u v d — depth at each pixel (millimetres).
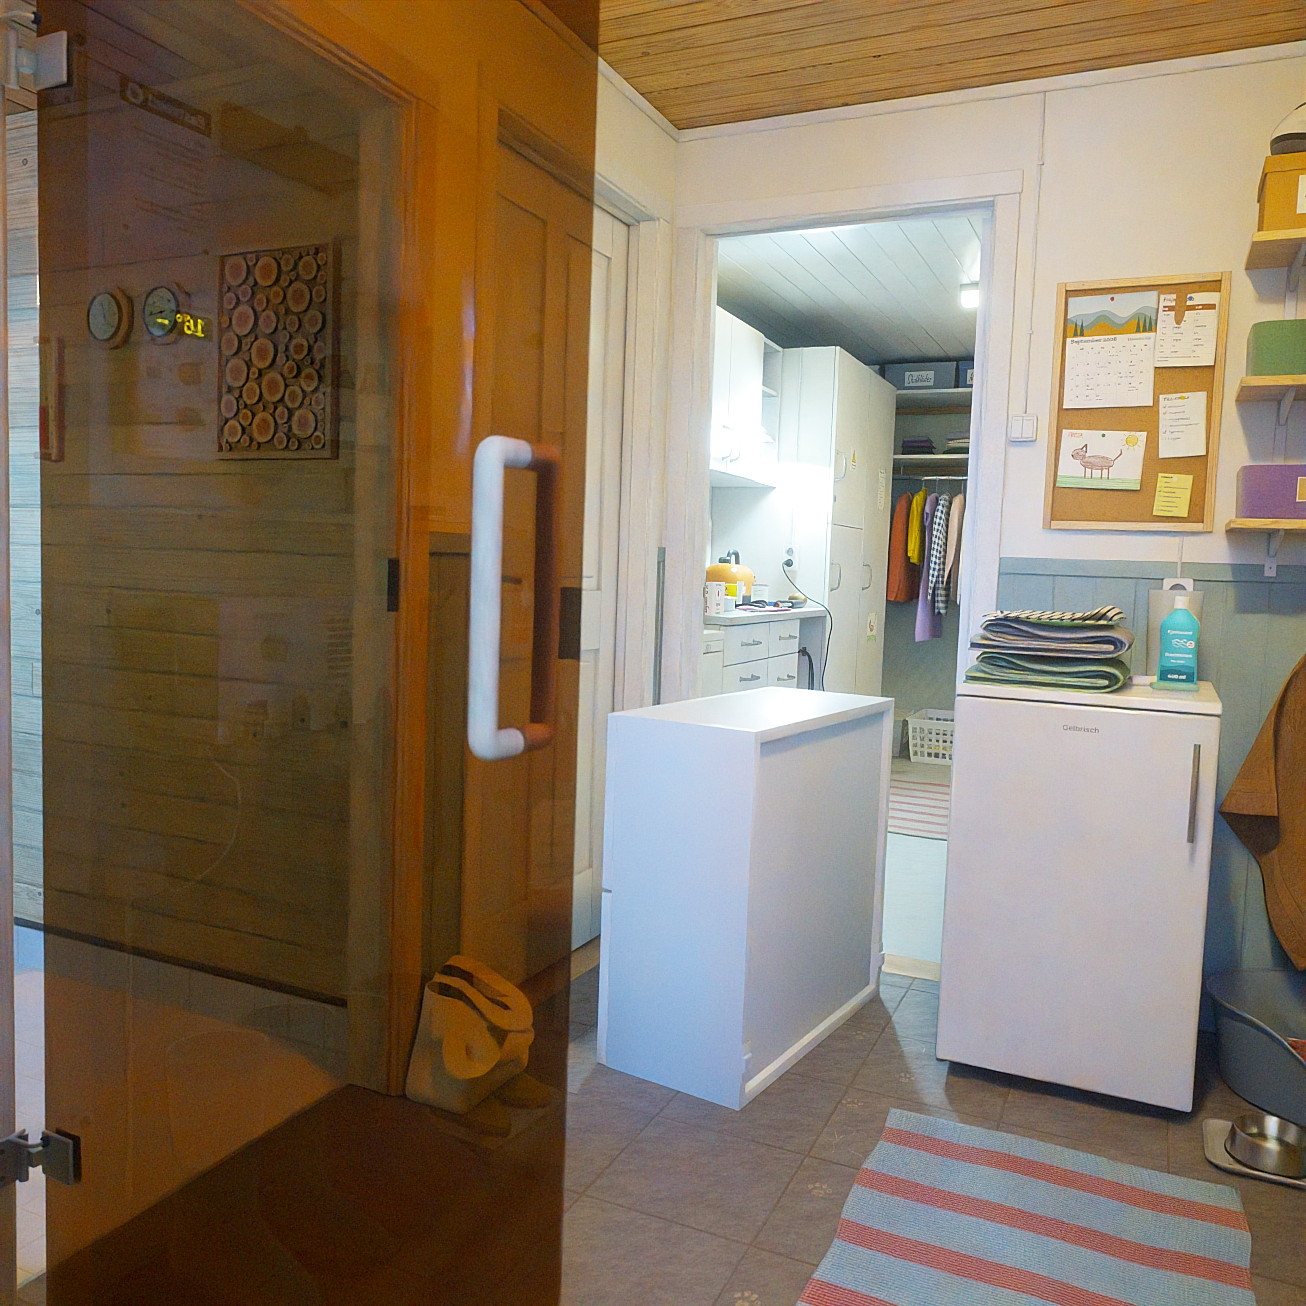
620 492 3101
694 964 2228
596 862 3113
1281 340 2305
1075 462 2703
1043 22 2426
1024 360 2752
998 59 2608
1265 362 2322
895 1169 1977
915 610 6769
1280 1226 1858
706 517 3245
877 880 2787
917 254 4229
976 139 2771
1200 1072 2432
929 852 4263
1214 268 2566
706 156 3074
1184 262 2592
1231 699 2600
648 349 3048
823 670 5048
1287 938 2454
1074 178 2681
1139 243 2629
